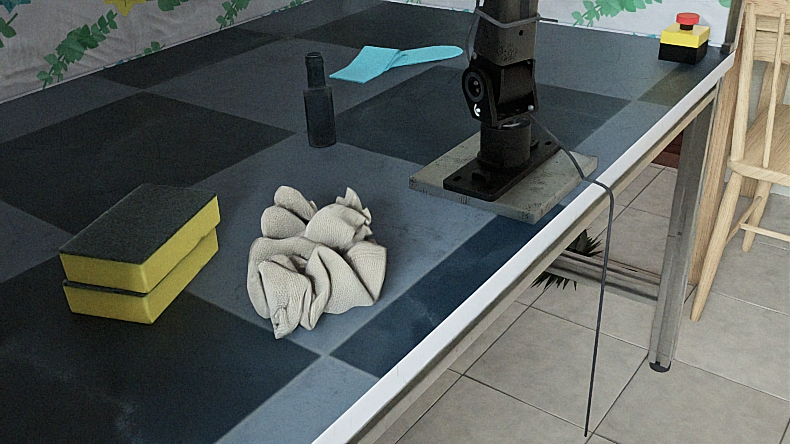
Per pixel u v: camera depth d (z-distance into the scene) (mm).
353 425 657
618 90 1276
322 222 741
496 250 853
